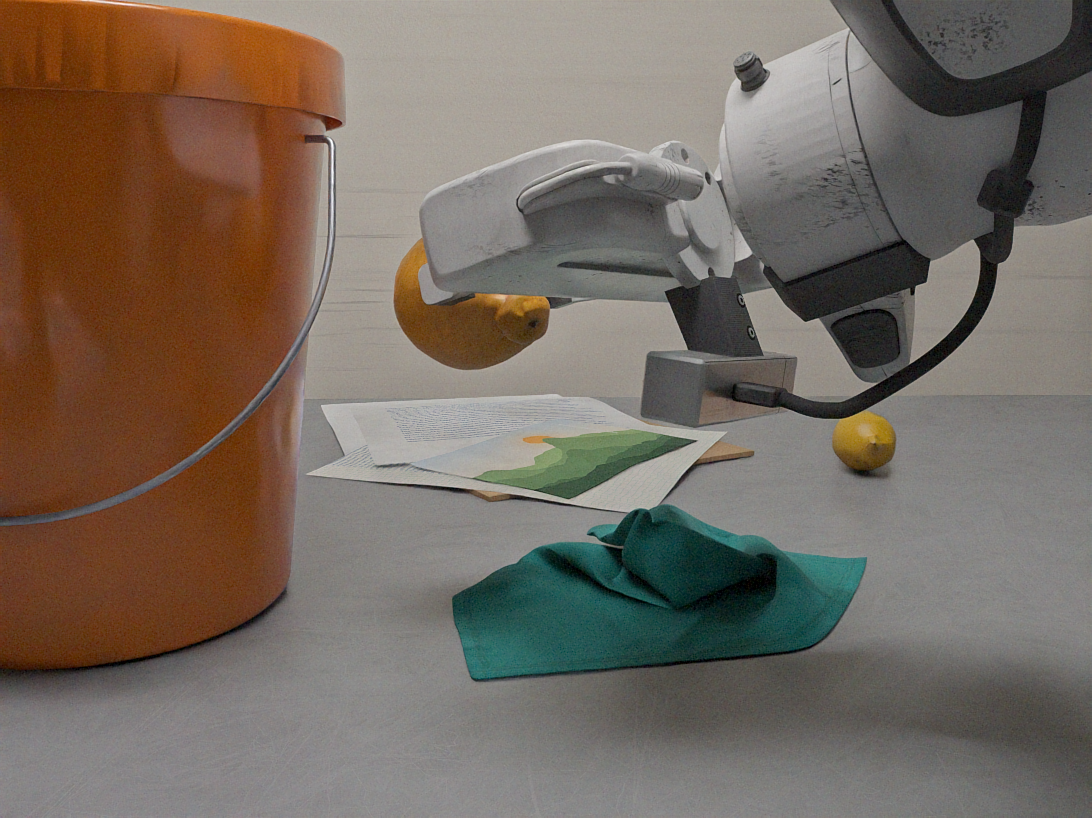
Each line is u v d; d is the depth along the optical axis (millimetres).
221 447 448
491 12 1094
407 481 748
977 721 401
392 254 1139
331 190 448
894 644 474
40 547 417
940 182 320
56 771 360
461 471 769
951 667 449
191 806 340
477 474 761
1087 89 285
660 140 1128
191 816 334
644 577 521
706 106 1123
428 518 667
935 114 303
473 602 508
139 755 371
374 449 838
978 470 802
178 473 406
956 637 481
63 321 393
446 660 455
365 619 500
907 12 269
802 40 1114
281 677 436
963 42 271
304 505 694
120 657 443
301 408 516
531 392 1177
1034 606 520
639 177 320
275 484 489
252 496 472
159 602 444
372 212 1129
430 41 1097
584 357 1171
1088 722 399
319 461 818
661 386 369
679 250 379
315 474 775
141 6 370
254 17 1084
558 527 650
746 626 491
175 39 379
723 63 1115
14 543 415
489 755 374
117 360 406
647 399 373
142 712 404
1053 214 319
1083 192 307
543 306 445
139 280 402
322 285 429
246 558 477
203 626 463
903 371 362
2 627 426
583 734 390
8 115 366
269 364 465
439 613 508
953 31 270
